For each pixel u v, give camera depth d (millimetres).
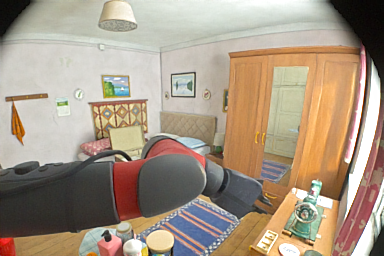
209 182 389
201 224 2337
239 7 1881
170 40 3345
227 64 3065
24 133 2525
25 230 194
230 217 2460
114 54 3316
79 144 3244
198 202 2806
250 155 2481
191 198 261
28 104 2528
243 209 444
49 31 2356
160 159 244
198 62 3446
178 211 2597
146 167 230
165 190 232
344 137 1695
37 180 201
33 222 191
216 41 3085
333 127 1745
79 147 3255
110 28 1566
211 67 3287
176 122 4094
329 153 1825
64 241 2019
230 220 2404
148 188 223
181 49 3638
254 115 2311
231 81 2405
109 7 1351
